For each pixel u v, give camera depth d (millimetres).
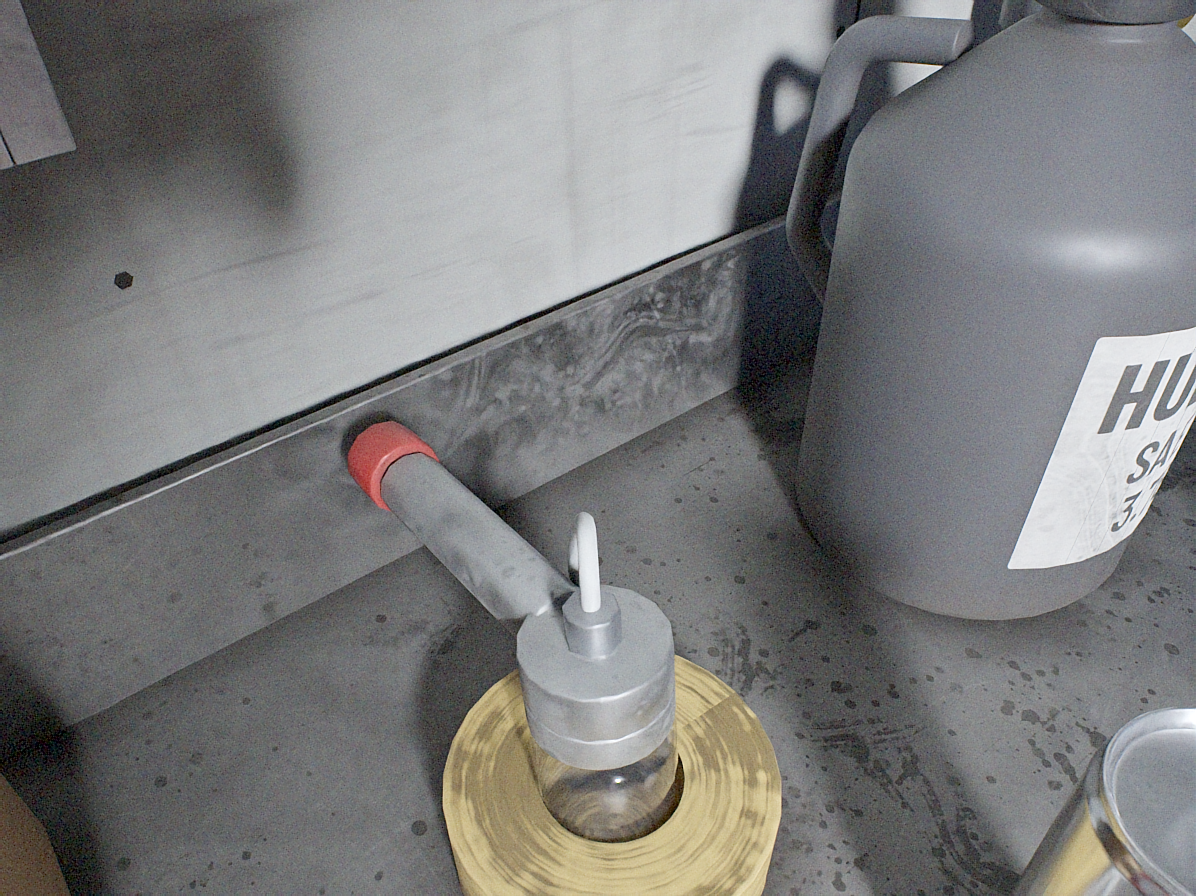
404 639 461
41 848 366
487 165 441
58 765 417
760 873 328
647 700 296
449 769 352
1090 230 330
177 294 386
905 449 412
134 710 436
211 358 410
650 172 503
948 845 380
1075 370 358
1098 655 444
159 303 384
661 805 388
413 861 381
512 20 409
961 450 396
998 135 345
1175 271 332
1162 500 516
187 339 399
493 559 337
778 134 545
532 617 317
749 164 544
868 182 380
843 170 598
